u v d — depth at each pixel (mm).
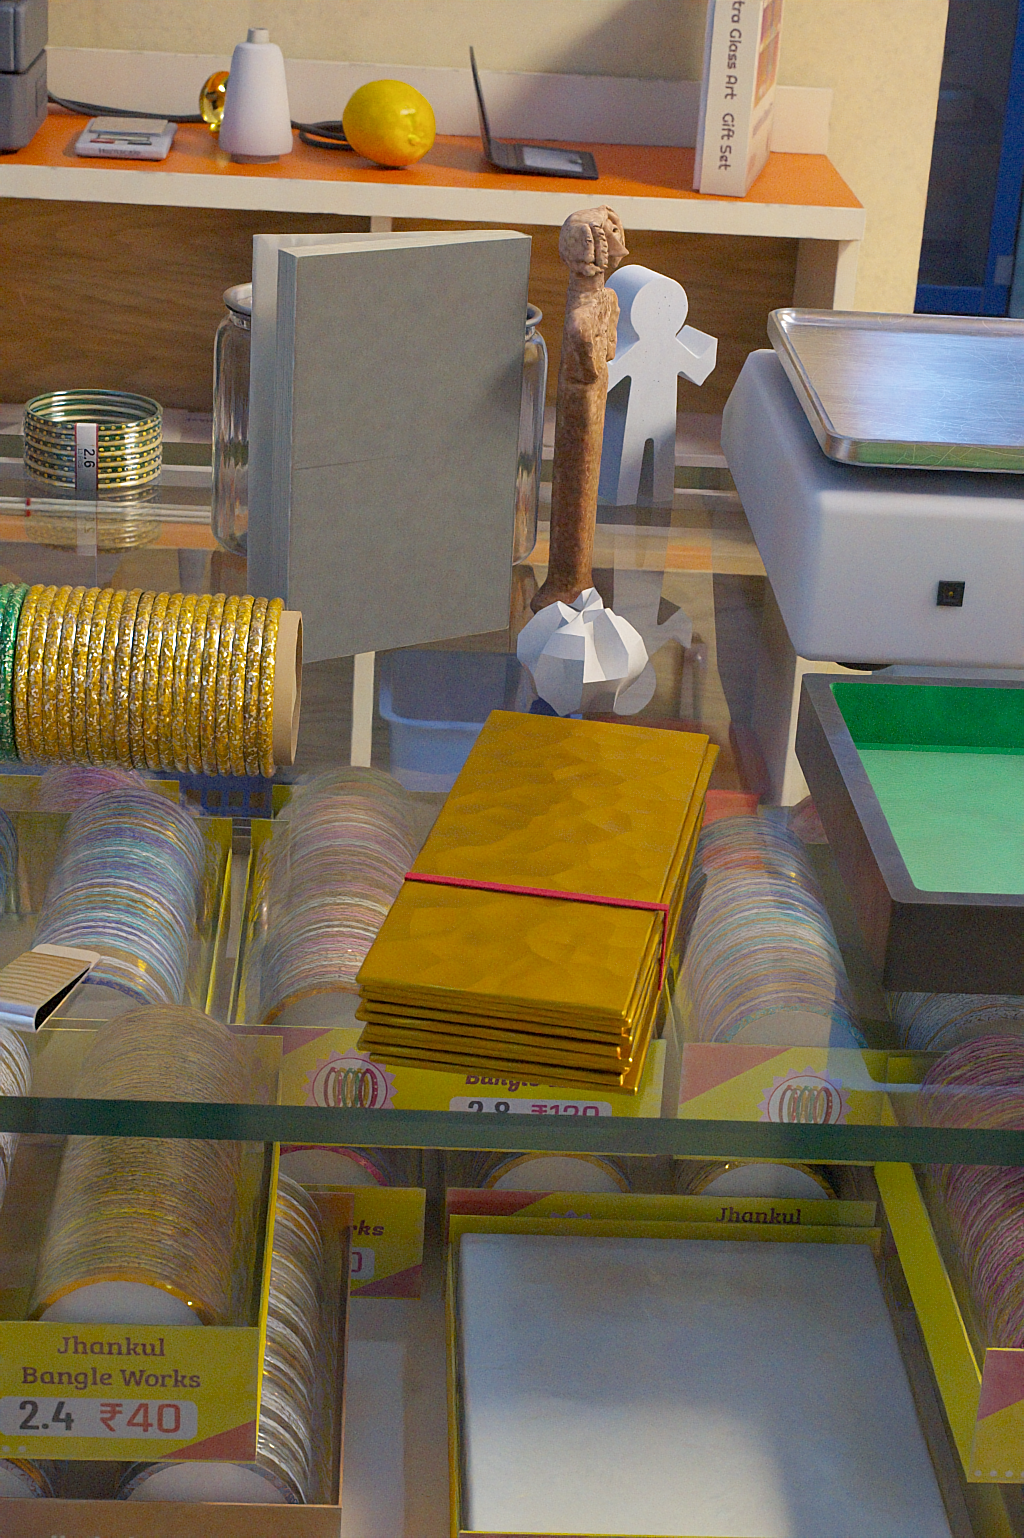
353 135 2386
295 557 1095
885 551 1095
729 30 2323
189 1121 791
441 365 1101
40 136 2446
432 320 1091
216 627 971
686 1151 800
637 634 1085
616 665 1065
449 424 1113
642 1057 821
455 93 2555
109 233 2598
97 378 2652
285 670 970
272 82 2363
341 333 1070
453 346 1101
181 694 965
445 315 1094
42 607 973
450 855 881
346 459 1092
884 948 874
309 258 1050
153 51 2540
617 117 2568
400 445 1104
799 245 2617
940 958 872
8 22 2306
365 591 1119
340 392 1079
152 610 977
